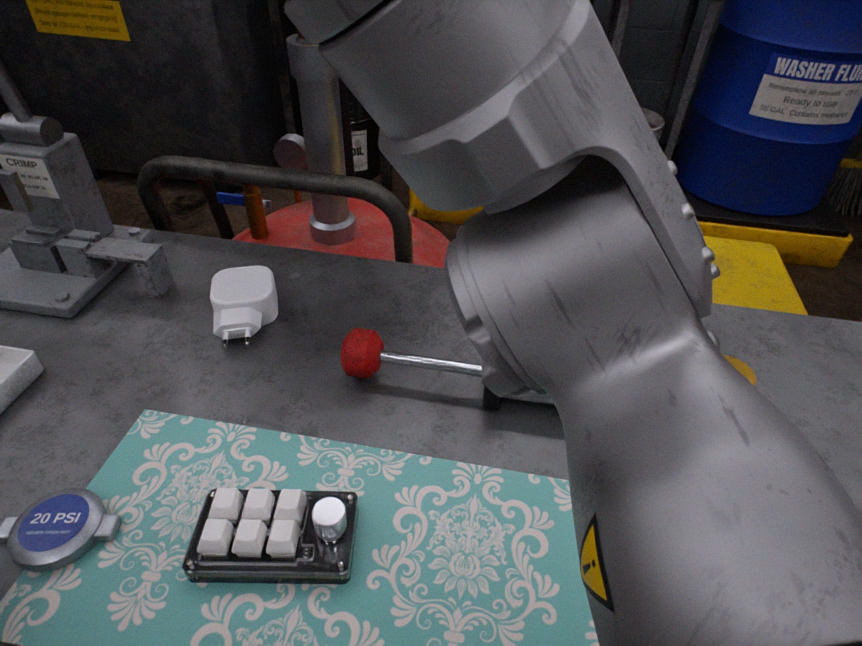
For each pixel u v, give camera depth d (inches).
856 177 96.50
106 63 85.50
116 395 18.75
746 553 4.38
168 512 15.64
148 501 15.87
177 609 13.77
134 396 18.74
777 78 74.96
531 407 18.93
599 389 6.35
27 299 21.38
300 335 21.19
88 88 88.59
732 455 4.88
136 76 85.95
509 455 17.46
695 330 6.20
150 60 83.99
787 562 4.28
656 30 95.80
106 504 15.77
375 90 5.42
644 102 103.20
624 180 6.02
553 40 5.18
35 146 21.25
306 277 23.87
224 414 18.30
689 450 5.07
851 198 98.22
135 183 99.57
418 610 13.91
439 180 5.83
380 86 5.34
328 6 4.84
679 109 81.49
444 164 5.62
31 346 20.32
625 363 6.28
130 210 92.86
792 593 4.15
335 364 20.13
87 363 19.79
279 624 13.58
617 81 5.61
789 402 19.49
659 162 6.03
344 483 16.48
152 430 17.68
